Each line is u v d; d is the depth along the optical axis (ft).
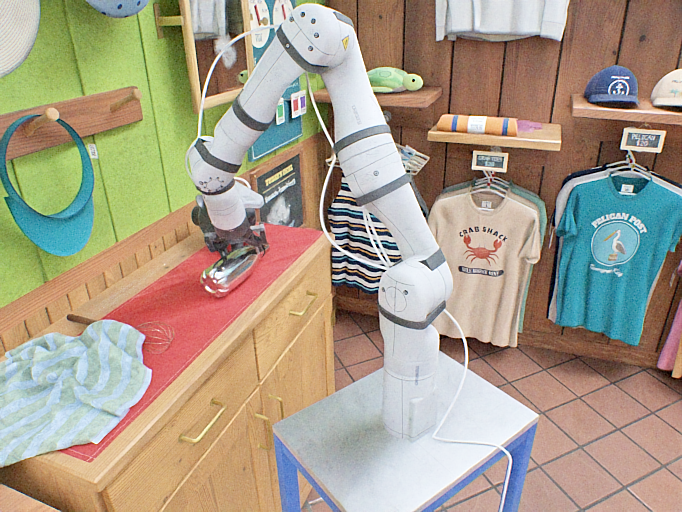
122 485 2.511
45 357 2.801
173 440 2.873
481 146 6.914
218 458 3.384
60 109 3.222
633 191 5.907
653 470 5.767
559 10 5.307
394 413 2.885
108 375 2.912
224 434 3.416
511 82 6.496
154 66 4.043
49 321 3.465
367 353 7.895
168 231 4.518
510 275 6.817
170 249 4.517
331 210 7.420
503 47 6.358
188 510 3.153
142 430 2.572
